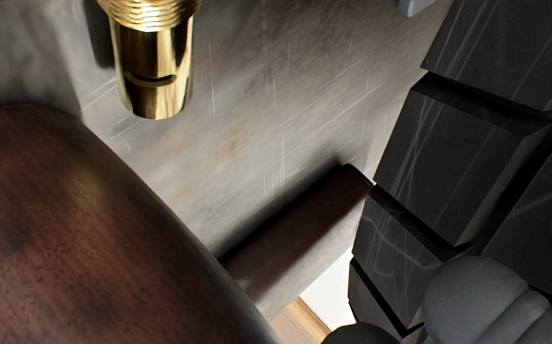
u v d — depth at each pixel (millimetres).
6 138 182
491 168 112
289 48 274
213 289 172
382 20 310
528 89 103
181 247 178
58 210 170
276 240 359
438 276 97
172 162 272
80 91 212
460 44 115
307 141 339
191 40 193
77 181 178
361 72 329
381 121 384
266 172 331
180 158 274
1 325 155
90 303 156
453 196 121
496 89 109
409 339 154
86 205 173
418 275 137
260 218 361
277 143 320
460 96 121
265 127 302
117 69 199
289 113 309
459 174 119
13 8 177
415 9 303
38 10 182
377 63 334
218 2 228
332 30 287
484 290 92
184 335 157
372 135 389
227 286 178
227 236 349
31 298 157
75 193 175
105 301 157
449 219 123
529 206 107
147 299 160
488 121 111
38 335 153
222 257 362
